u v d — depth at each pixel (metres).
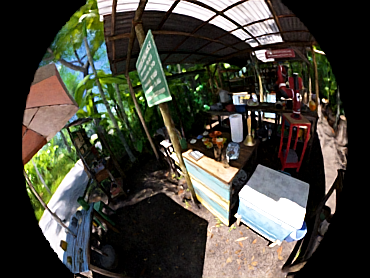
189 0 0.419
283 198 0.480
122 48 1.009
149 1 0.385
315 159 0.946
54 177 4.691
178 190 1.842
